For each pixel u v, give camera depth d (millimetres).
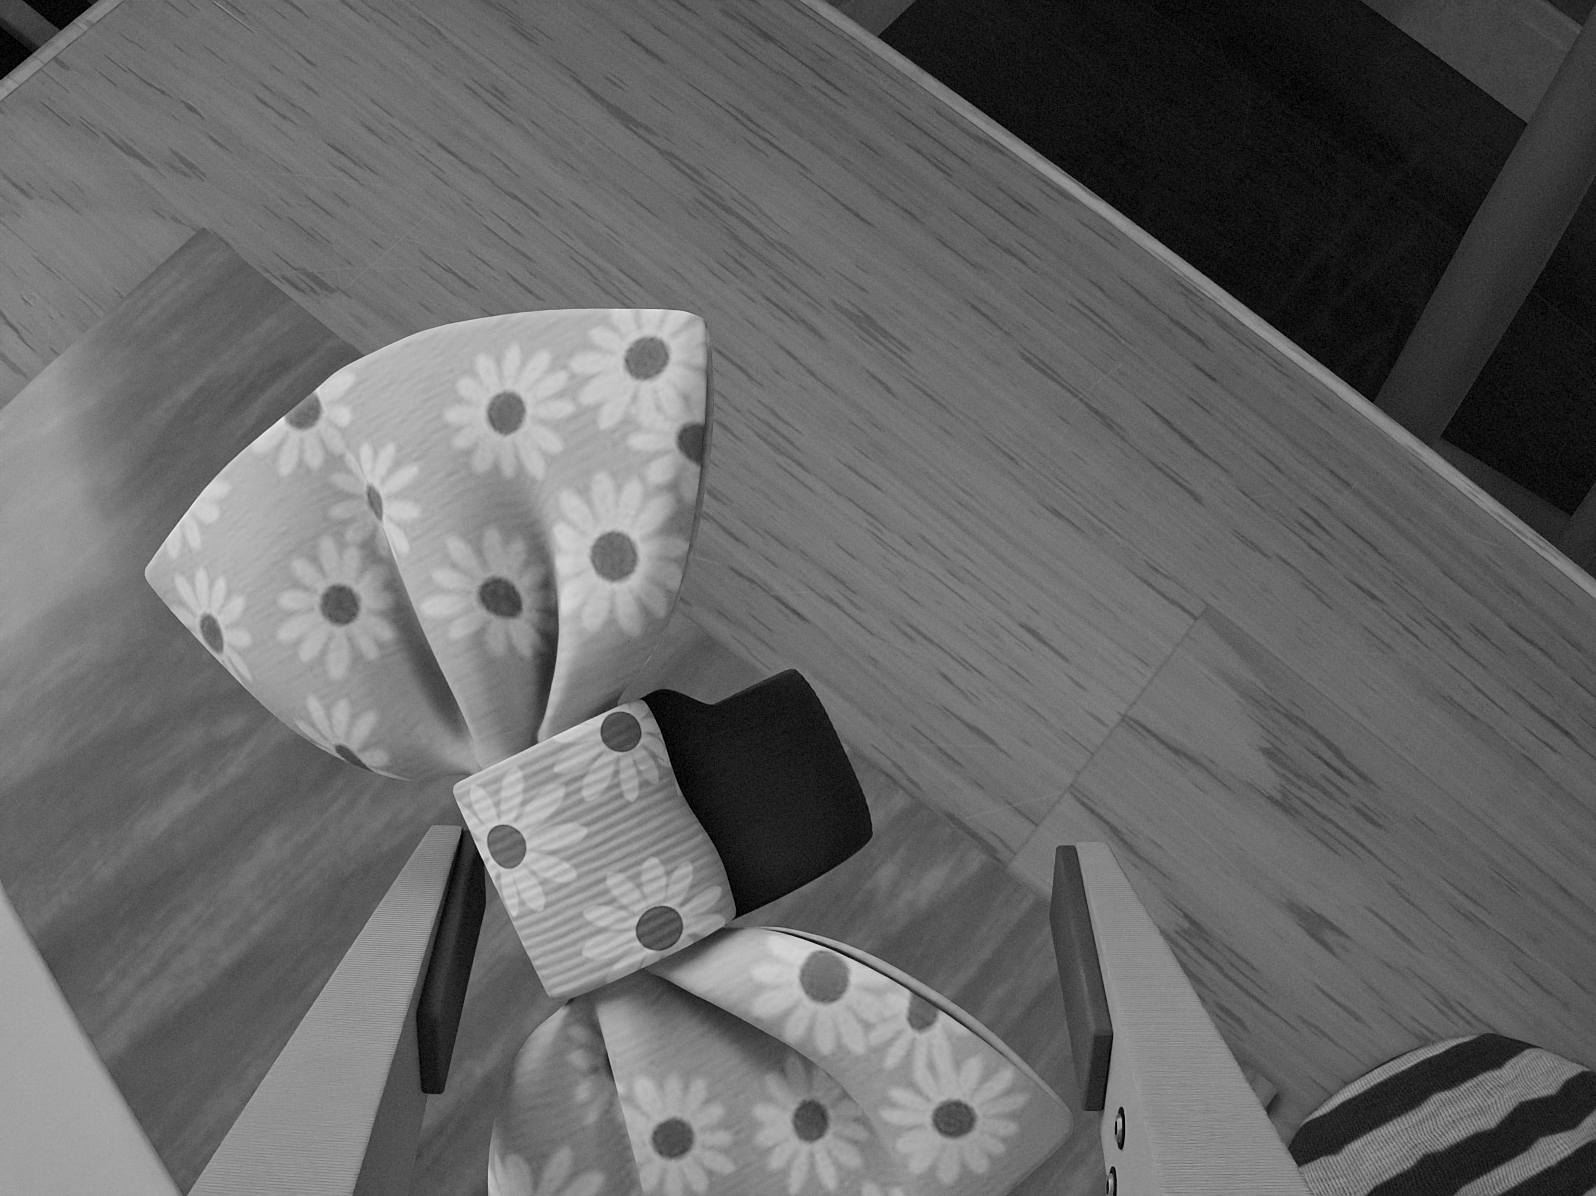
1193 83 1396
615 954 197
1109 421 407
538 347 199
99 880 345
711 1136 197
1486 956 372
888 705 377
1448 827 381
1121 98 1382
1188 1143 169
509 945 350
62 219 396
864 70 433
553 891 197
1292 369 417
